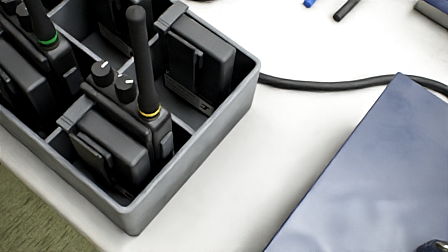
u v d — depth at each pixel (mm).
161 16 356
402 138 344
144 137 310
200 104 422
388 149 340
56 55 328
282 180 421
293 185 420
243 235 400
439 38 491
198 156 393
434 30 495
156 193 357
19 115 372
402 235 316
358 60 475
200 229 400
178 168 365
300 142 436
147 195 341
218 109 367
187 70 366
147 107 293
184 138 382
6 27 332
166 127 323
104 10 386
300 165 427
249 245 397
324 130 442
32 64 339
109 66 309
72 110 321
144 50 245
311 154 432
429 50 484
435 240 296
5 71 336
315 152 433
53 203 407
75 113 321
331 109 451
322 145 436
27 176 413
